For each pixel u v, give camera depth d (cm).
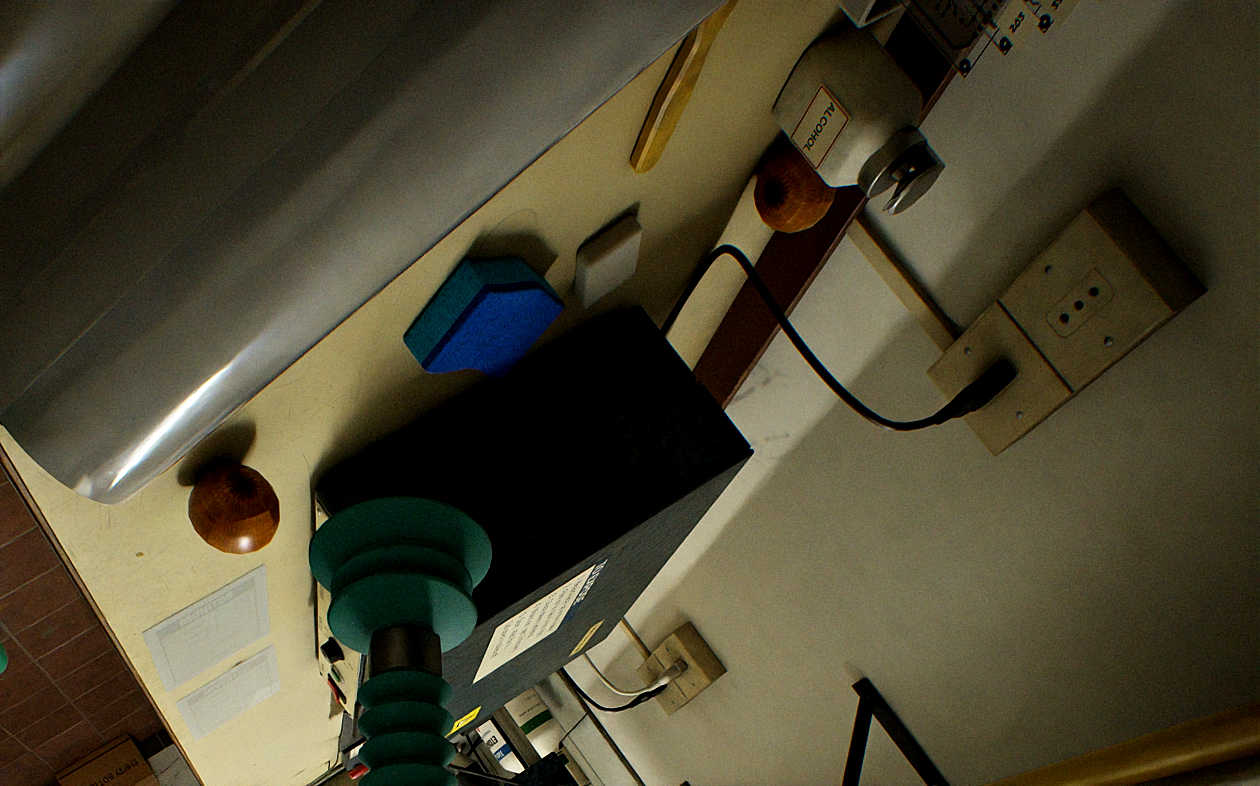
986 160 67.5
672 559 129.8
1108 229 61.0
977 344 72.4
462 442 74.2
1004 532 83.5
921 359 80.8
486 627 73.5
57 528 58.6
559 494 74.1
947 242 73.2
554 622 88.0
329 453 70.9
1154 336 64.9
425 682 16.5
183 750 112.4
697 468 75.7
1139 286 61.0
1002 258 70.4
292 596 91.0
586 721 184.5
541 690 195.2
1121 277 61.6
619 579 89.0
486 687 96.6
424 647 17.0
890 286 78.5
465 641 73.4
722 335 96.5
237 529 61.4
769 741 135.1
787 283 86.1
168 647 83.9
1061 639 84.7
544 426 75.1
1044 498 78.5
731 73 59.4
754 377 98.1
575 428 75.3
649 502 74.8
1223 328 61.2
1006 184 67.3
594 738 186.0
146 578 70.8
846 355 87.0
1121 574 76.5
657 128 57.9
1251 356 60.8
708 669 133.7
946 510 87.3
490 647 80.6
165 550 68.9
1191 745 57.1
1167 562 72.9
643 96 56.1
